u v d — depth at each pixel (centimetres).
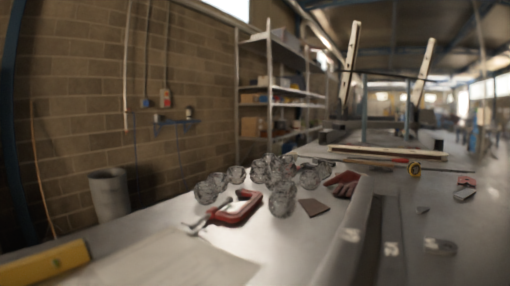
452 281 26.3
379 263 36.4
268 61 323.6
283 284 34.7
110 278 31.0
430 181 82.4
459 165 102.7
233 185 89.2
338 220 58.0
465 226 42.8
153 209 63.6
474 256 30.3
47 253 26.3
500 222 37.9
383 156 136.1
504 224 36.1
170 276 35.1
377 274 33.3
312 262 40.7
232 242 48.7
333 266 31.4
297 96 596.6
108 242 42.6
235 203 71.5
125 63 203.9
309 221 58.6
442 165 106.2
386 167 110.5
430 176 89.2
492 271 23.1
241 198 75.8
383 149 142.8
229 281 35.4
